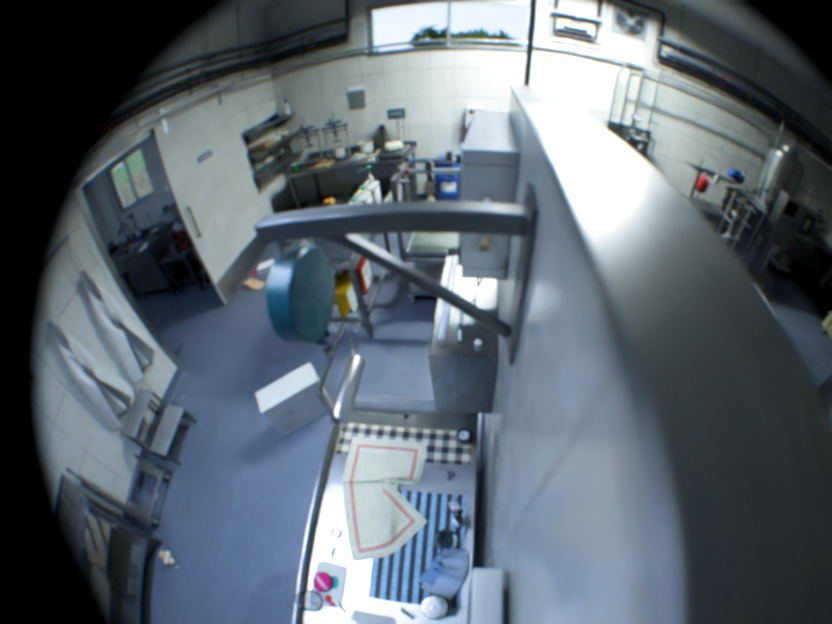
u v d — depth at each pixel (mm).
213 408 2191
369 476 1209
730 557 63
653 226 166
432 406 1434
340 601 908
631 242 150
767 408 92
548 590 193
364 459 1260
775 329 120
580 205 172
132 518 1449
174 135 1470
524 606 268
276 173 3442
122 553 1061
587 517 143
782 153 2147
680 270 139
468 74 2847
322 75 2659
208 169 2130
